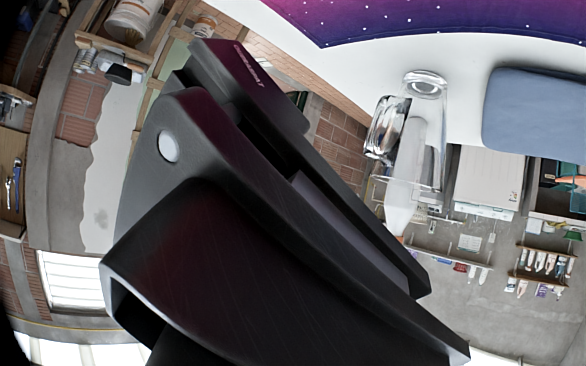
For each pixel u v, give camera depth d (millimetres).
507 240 2502
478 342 2381
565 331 1723
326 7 155
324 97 2484
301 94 2409
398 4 138
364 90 318
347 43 206
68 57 424
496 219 2628
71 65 466
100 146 811
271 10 165
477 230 2737
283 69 1910
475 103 266
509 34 128
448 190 3026
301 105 2358
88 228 751
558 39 104
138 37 727
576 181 1409
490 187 2268
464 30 145
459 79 223
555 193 2236
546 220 1918
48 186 470
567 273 1844
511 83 165
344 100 2462
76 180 674
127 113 942
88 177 753
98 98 741
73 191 655
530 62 148
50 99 389
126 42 708
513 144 323
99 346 619
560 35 99
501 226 2577
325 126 2633
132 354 827
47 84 336
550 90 147
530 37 120
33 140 315
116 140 907
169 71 1125
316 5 154
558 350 1681
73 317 487
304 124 53
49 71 321
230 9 161
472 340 2433
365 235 52
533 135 271
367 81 287
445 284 2822
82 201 717
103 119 800
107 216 884
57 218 531
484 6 112
